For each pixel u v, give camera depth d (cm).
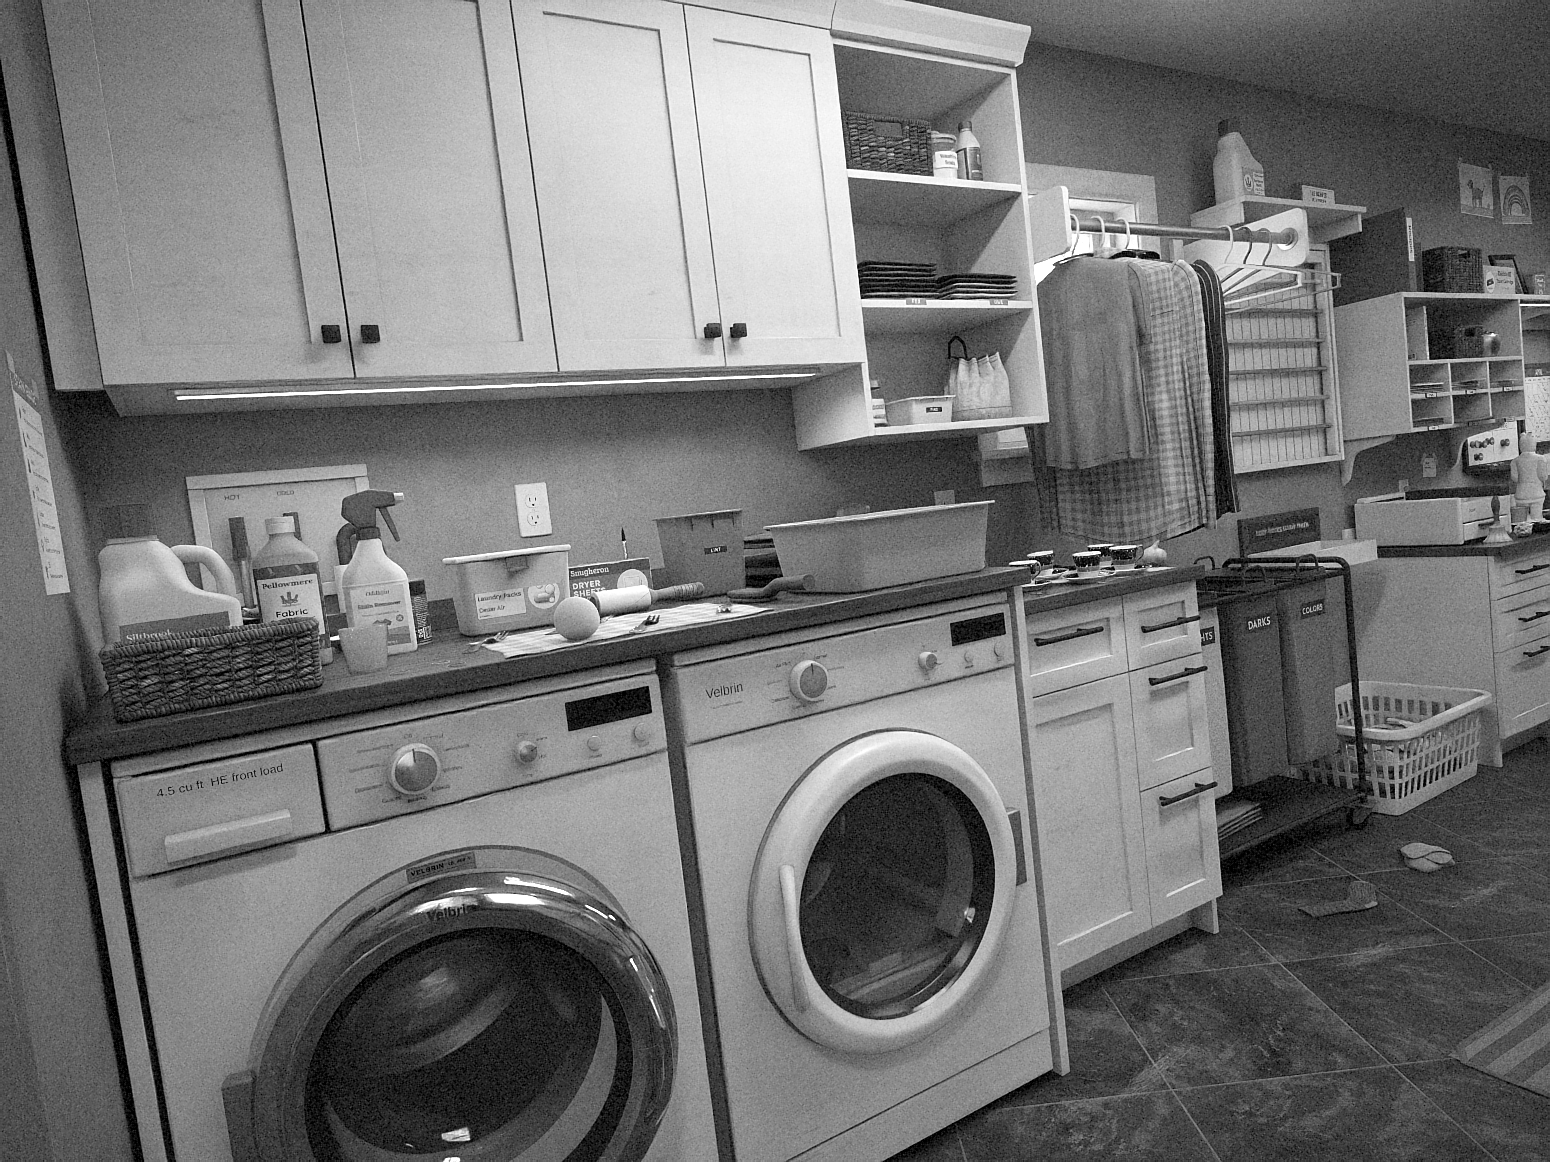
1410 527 350.8
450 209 172.2
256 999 119.9
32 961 80.5
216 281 154.1
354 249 163.6
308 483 189.5
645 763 145.8
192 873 116.4
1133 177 307.0
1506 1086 172.5
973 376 245.9
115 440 174.1
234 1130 116.0
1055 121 292.1
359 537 154.9
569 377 187.6
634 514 224.2
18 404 116.0
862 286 223.4
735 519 198.7
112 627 133.5
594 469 219.3
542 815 137.9
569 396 215.5
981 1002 179.6
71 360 145.7
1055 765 210.3
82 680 133.7
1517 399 387.6
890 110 255.7
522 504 210.6
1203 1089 181.3
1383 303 345.2
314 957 117.7
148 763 114.0
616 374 192.1
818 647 160.6
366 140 165.2
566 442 216.0
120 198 147.7
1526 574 339.8
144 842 113.5
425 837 129.9
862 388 219.6
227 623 141.0
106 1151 98.9
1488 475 425.6
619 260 188.3
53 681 111.0
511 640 156.4
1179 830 231.1
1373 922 236.5
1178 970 224.7
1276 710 275.2
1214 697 260.9
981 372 248.3
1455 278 363.0
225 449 182.8
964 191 237.6
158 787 114.2
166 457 178.0
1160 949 235.4
